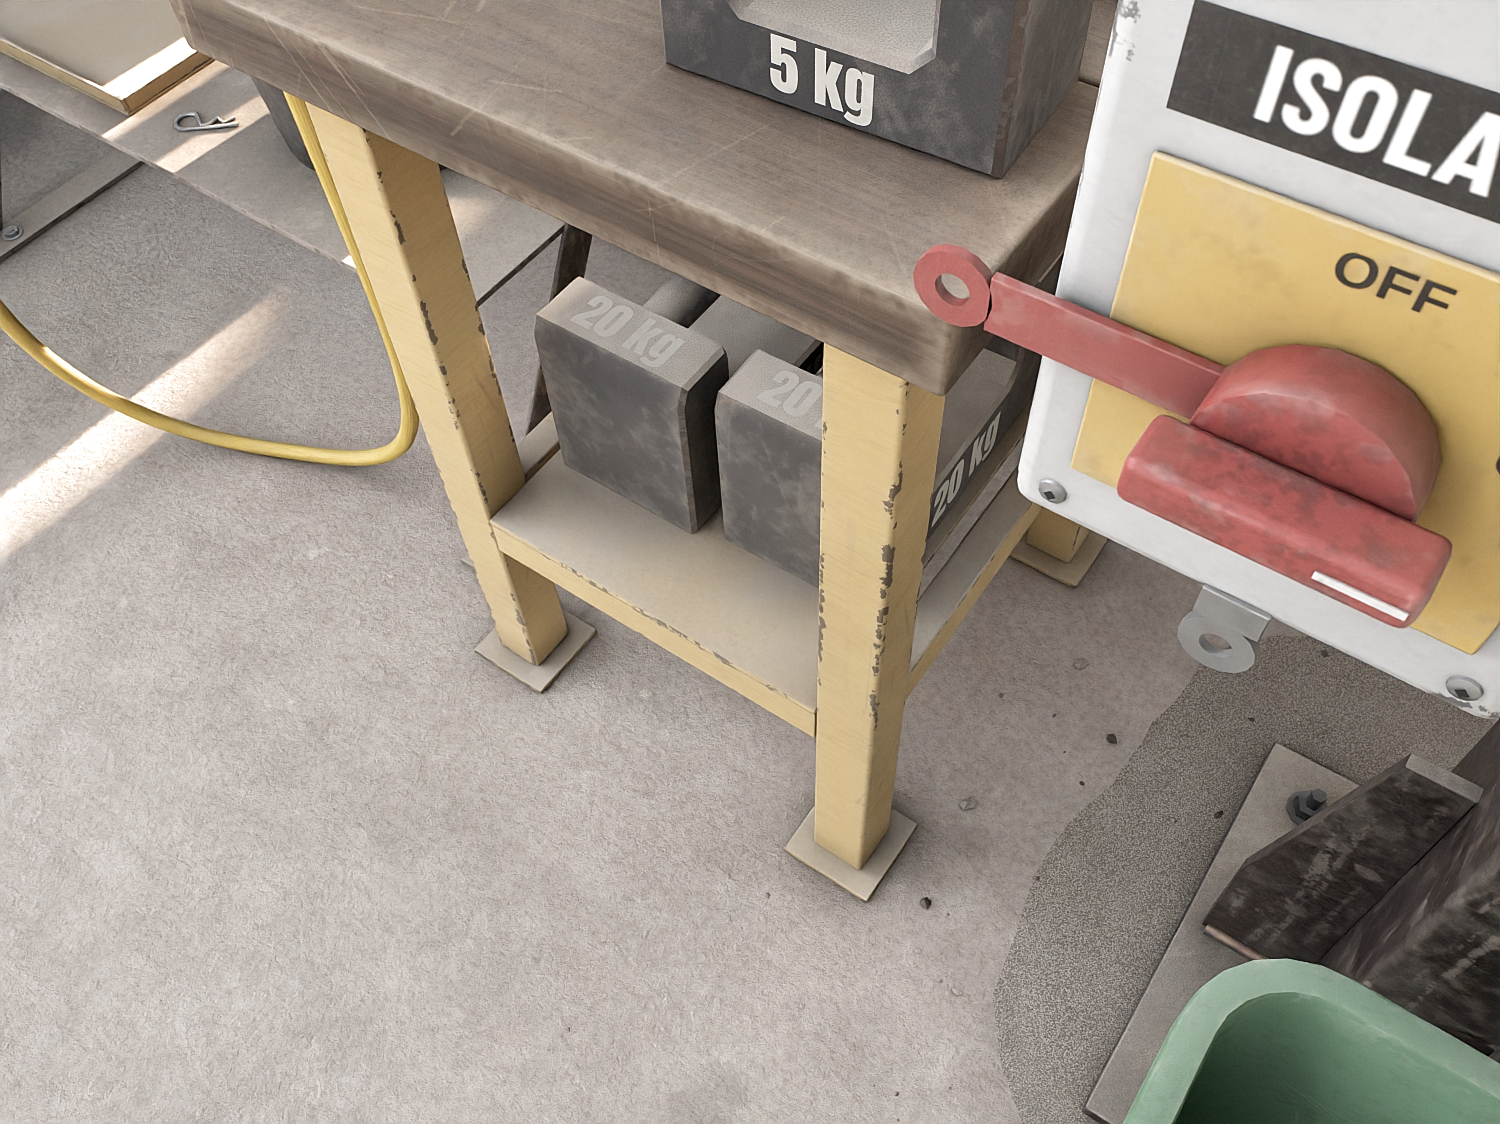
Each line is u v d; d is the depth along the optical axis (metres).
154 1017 0.878
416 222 0.672
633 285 1.278
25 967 0.902
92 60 1.067
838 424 0.551
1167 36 0.231
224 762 0.989
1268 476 0.256
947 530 0.842
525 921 0.907
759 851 0.931
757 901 0.909
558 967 0.888
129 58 1.066
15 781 0.986
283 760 0.988
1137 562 1.064
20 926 0.919
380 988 0.884
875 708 0.721
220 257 1.325
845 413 0.542
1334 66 0.217
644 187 0.468
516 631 0.988
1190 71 0.233
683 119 0.486
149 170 1.412
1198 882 0.903
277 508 1.131
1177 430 0.264
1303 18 0.215
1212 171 0.243
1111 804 0.941
